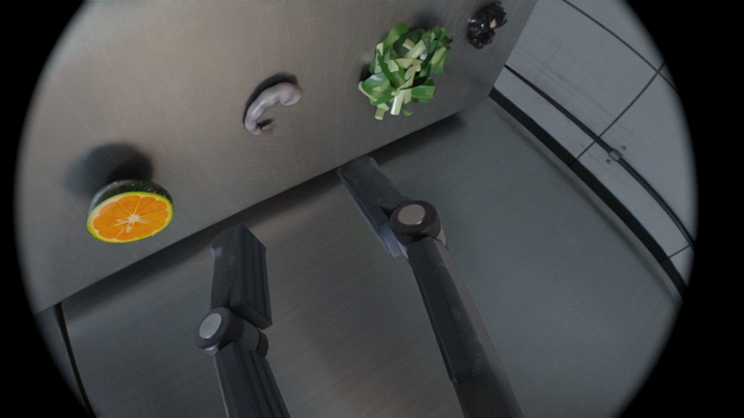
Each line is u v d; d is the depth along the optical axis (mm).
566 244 347
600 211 376
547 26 372
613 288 321
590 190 393
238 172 252
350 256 322
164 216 203
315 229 335
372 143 337
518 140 429
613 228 363
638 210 374
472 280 317
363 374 265
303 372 262
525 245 343
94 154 163
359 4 187
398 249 82
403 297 303
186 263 304
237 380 58
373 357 273
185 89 168
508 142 426
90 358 247
